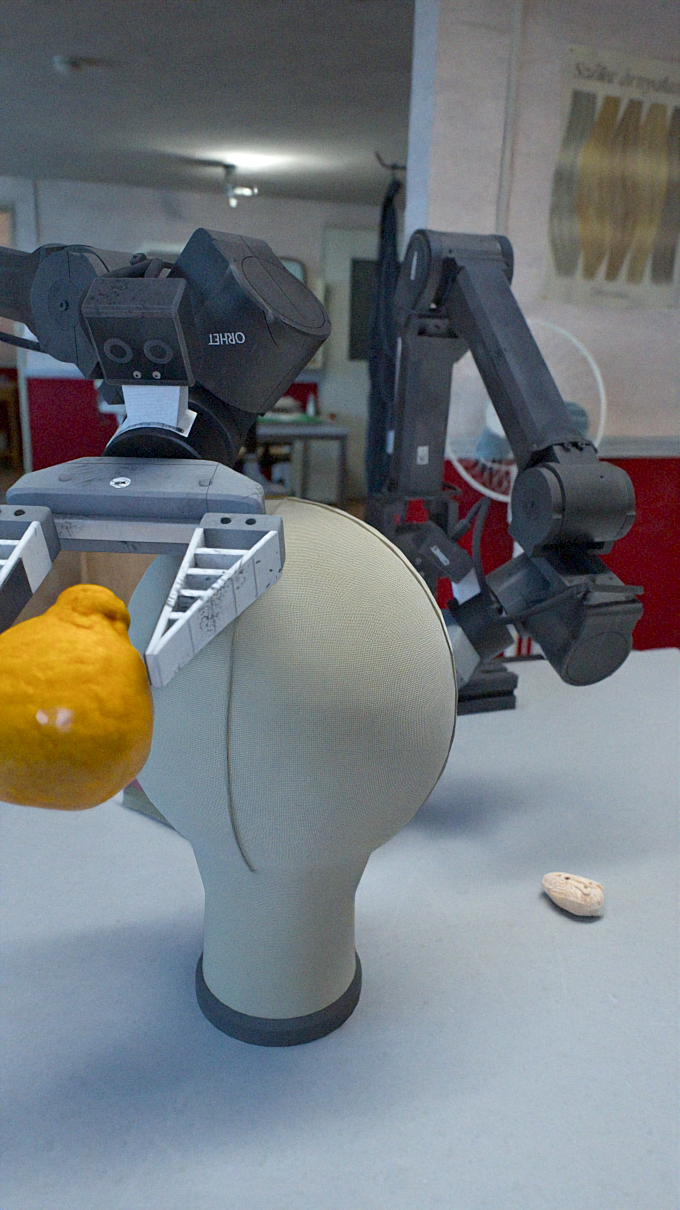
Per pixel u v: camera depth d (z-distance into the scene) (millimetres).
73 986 520
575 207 2209
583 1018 508
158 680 307
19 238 5837
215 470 383
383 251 2541
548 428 636
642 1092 458
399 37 2926
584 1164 417
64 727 277
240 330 398
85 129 4369
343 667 393
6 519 366
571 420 653
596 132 2170
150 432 390
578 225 2225
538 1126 436
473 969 545
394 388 2567
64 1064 464
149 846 666
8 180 5721
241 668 393
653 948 570
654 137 2222
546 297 2252
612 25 2107
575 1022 505
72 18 2849
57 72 3438
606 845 687
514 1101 450
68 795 286
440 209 2103
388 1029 495
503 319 698
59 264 441
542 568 635
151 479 379
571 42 2088
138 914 587
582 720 920
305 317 411
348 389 6787
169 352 373
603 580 619
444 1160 416
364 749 401
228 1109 440
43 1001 508
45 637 291
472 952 561
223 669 395
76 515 380
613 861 666
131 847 664
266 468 5744
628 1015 511
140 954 549
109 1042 480
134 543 387
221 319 401
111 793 299
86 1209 387
